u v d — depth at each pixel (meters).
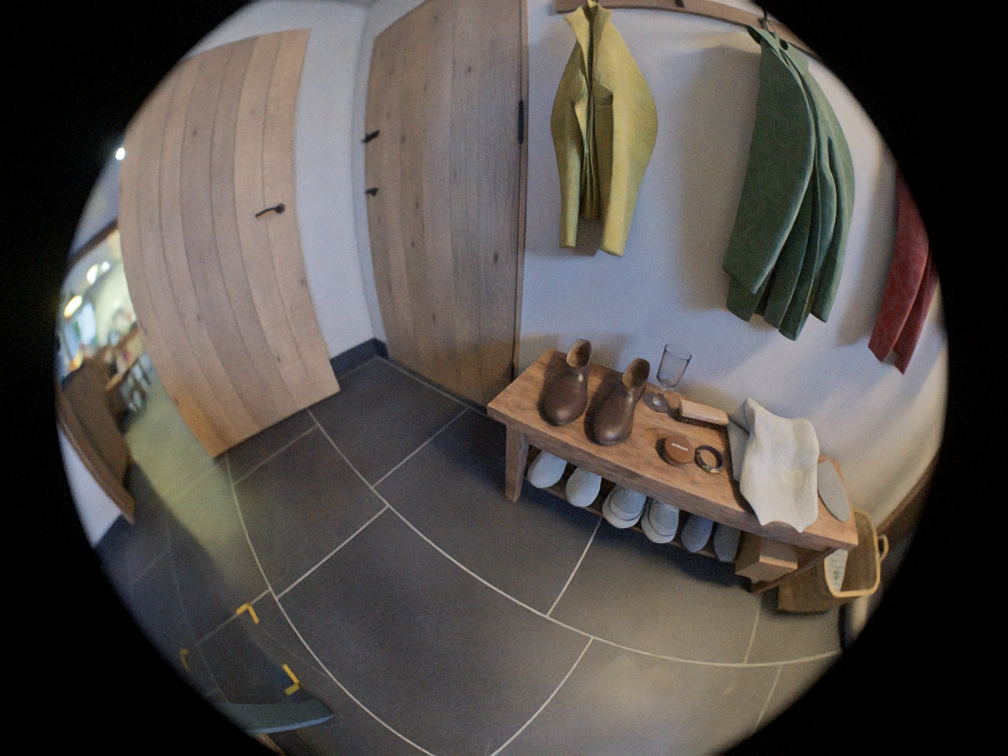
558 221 0.643
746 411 0.440
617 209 0.427
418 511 0.781
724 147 0.282
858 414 0.222
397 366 1.541
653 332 0.637
